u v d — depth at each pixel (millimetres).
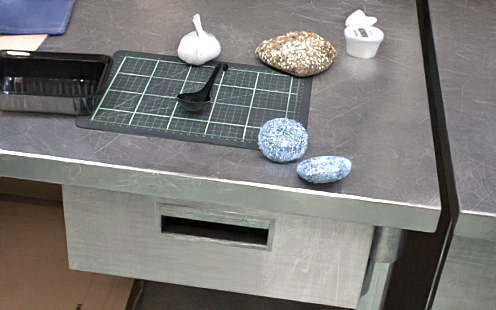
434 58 1241
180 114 1043
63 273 1623
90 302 1561
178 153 974
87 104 1012
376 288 1047
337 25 1298
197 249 1031
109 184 962
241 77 1133
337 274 1022
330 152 994
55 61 1083
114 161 953
